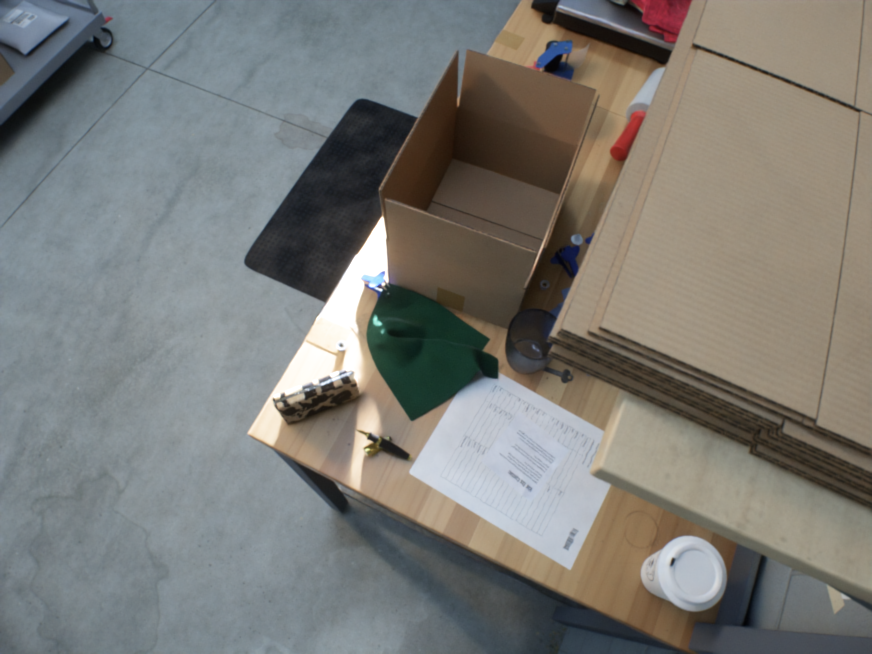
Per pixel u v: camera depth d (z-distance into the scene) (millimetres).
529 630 1609
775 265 291
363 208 2158
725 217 302
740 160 319
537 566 844
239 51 2496
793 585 717
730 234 298
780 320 278
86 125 2309
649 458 289
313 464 896
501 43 1282
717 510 280
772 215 304
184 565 1651
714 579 732
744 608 769
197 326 1959
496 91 955
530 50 1277
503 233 1071
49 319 1953
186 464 1770
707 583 730
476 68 933
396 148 2278
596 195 1118
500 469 899
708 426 294
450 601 1636
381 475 892
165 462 1771
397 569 1668
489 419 932
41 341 1919
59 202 2151
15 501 1703
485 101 979
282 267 2048
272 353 1927
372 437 884
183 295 2004
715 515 279
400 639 1592
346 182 2204
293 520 1714
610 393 956
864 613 571
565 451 913
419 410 933
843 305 283
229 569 1652
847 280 289
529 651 1587
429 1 2661
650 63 1275
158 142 2278
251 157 2256
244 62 2468
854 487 275
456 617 1619
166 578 1635
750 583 783
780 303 282
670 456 290
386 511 1580
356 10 2622
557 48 1198
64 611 1584
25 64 2229
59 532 1673
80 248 2071
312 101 2382
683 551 744
